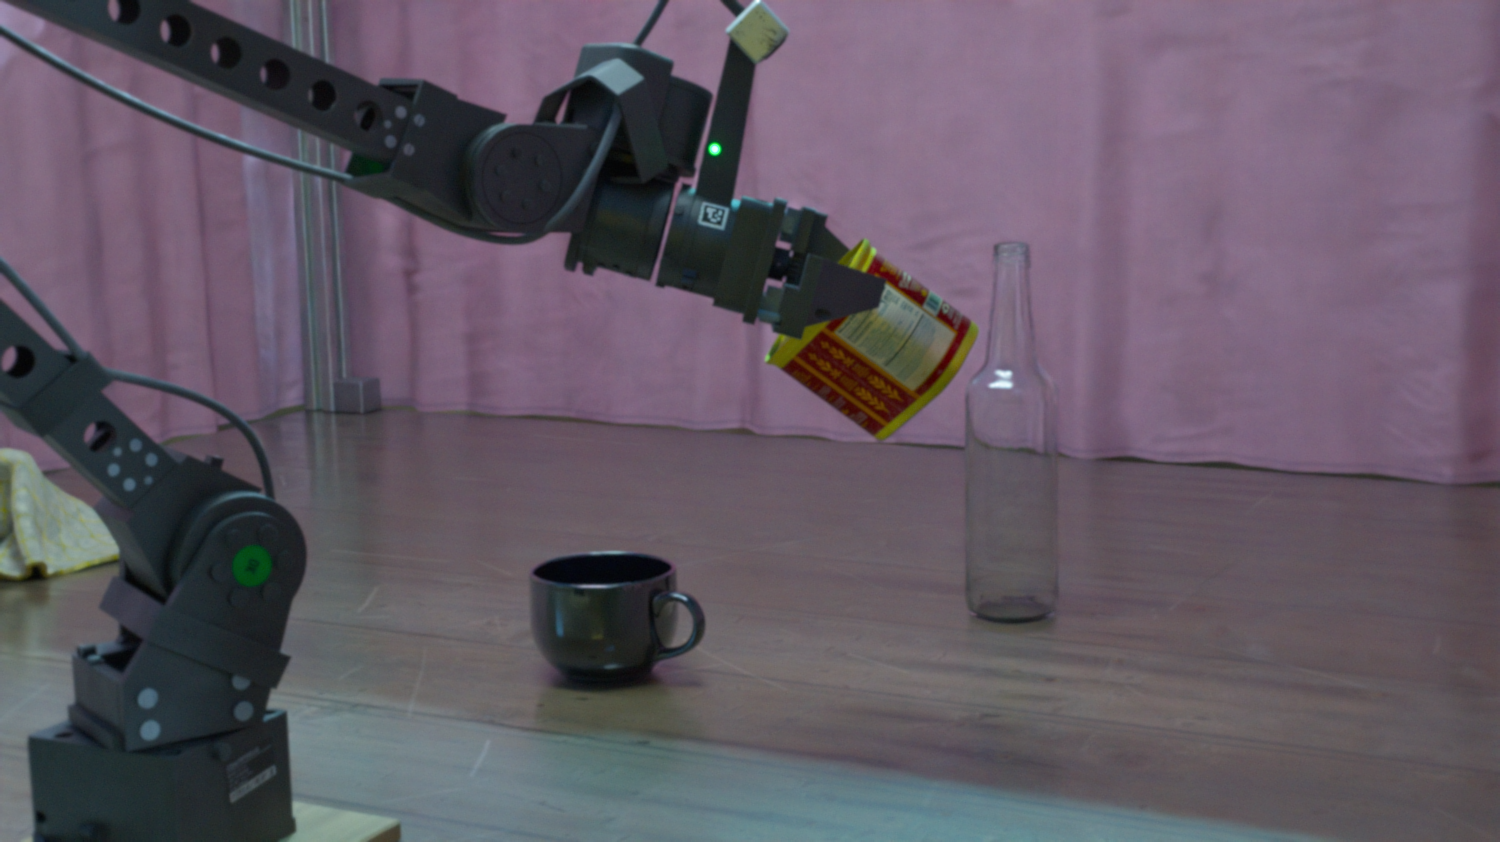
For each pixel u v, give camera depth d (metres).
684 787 1.258
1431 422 2.026
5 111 2.155
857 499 2.010
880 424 1.285
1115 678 1.448
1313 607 1.611
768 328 2.316
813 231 1.303
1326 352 2.064
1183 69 2.082
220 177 2.438
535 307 2.471
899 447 2.252
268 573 1.116
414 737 1.359
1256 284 2.091
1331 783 1.243
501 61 2.424
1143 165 2.128
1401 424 2.048
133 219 2.317
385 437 2.371
